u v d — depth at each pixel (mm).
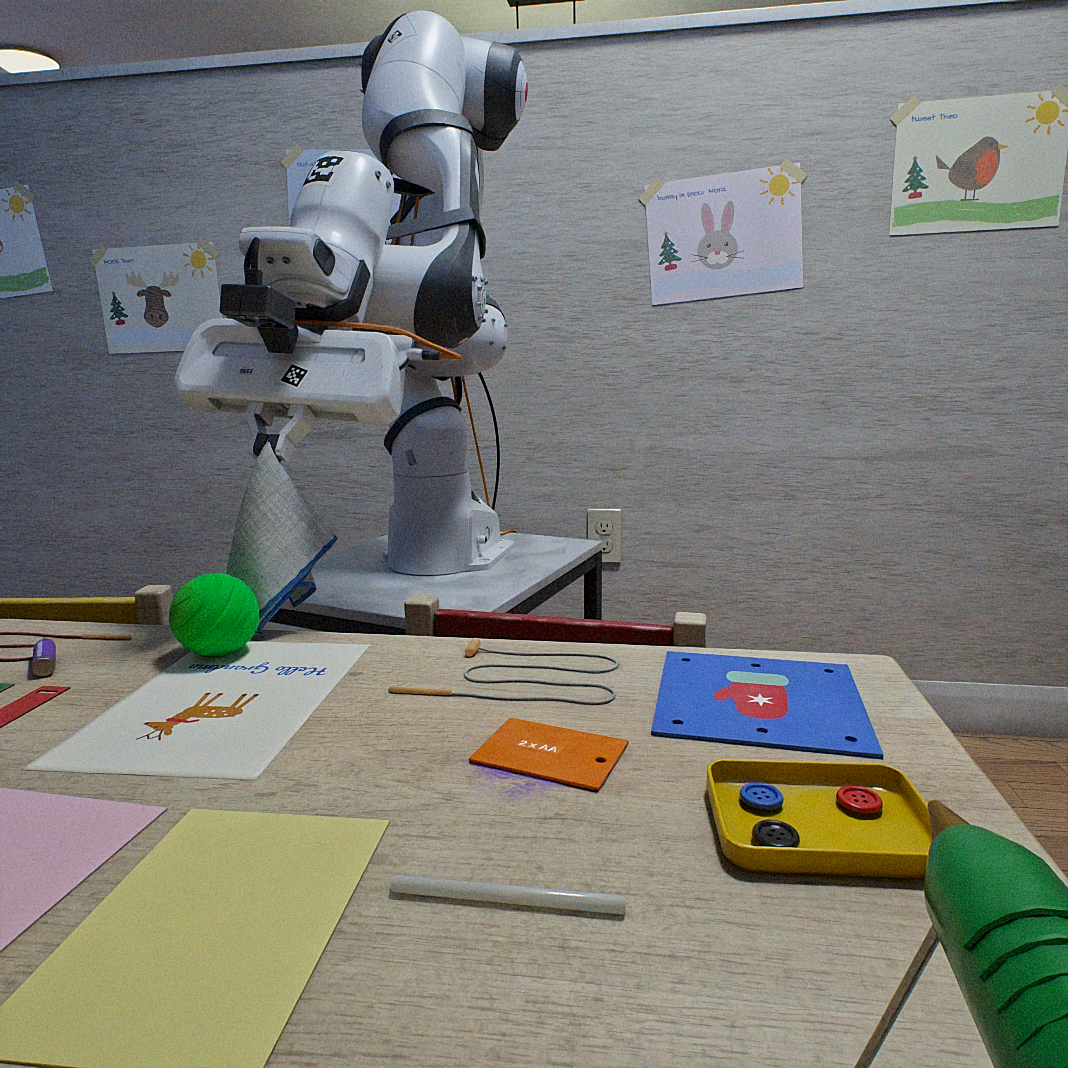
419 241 1012
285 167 1487
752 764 394
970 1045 246
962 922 162
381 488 1614
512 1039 251
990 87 1275
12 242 1613
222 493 1675
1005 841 177
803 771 393
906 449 1431
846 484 1463
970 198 1317
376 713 485
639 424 1498
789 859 324
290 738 454
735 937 293
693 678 522
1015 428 1393
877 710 477
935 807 210
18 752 444
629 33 1338
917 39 1276
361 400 619
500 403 1531
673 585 1564
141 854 349
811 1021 256
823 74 1309
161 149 1518
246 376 644
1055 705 1492
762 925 299
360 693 515
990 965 148
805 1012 259
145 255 1573
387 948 291
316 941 293
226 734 460
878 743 431
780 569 1521
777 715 466
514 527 1588
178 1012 262
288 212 1508
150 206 1549
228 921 305
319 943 292
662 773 409
